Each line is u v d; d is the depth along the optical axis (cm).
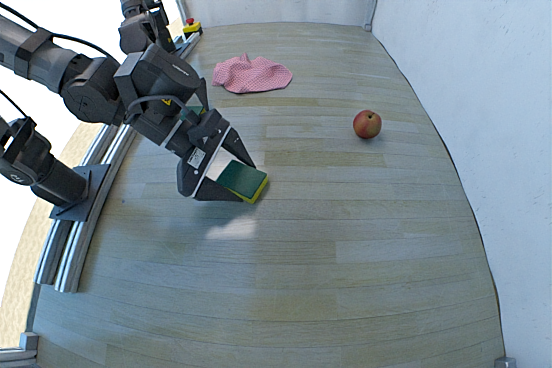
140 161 39.2
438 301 26.2
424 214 33.3
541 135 18.4
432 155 39.9
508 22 19.0
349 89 50.4
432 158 39.5
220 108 46.5
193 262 29.6
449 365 21.4
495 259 27.0
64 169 26.6
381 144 40.9
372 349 23.7
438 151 40.5
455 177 37.2
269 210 33.8
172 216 33.2
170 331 24.5
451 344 22.9
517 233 23.2
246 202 34.5
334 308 26.6
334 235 31.7
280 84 50.6
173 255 30.0
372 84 52.2
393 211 33.6
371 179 36.7
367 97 48.9
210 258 29.9
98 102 16.2
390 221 32.8
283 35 69.3
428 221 32.6
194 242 31.1
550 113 16.4
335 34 70.9
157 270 28.7
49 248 26.3
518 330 19.7
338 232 32.0
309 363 23.1
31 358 17.9
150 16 31.2
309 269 29.3
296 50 61.9
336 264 29.6
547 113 16.9
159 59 17.0
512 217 24.4
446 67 36.8
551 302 15.8
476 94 30.3
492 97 26.8
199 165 27.1
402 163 38.6
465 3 26.1
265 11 73.5
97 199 32.6
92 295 25.9
